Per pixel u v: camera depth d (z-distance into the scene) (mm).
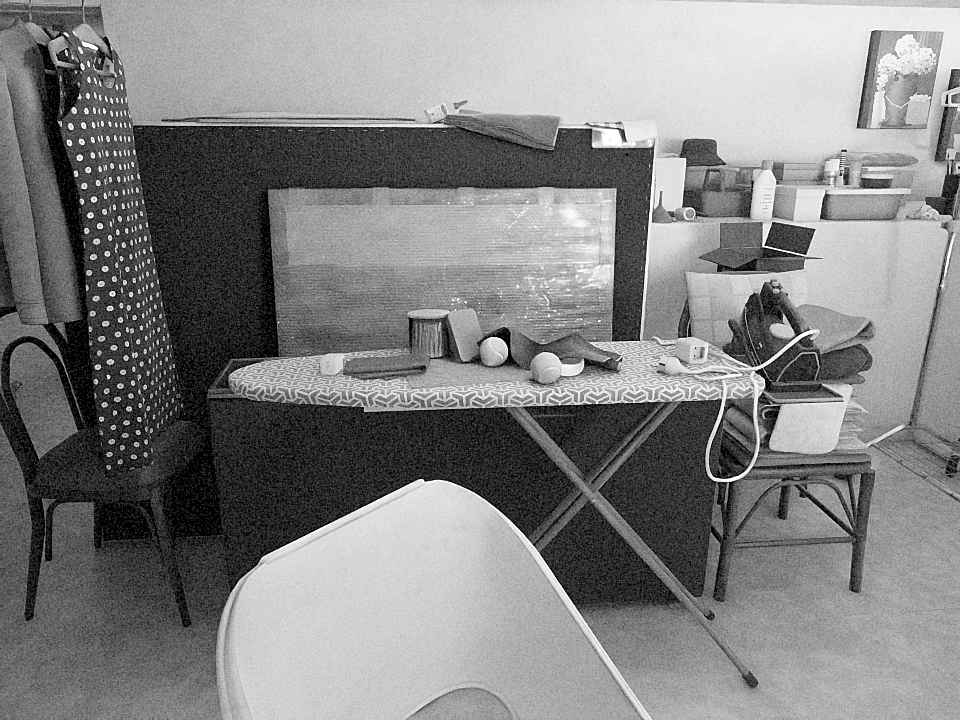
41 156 1593
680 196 3098
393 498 854
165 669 1851
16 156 1523
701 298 2304
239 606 685
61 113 1579
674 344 1696
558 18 3571
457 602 917
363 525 816
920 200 4072
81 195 1621
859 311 3077
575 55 3633
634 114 3755
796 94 3812
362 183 2154
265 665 700
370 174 2149
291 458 1830
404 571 856
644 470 1953
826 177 3301
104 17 3350
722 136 3839
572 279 2247
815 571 2288
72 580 2224
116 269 1708
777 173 3331
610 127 2155
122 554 2365
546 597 915
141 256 1896
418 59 3560
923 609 2103
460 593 919
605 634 1990
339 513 1892
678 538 2032
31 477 1927
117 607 2096
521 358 1590
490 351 1542
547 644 927
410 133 2124
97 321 1700
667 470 1960
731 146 3861
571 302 2262
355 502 1887
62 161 1864
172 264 2172
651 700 1755
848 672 1851
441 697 1762
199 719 1692
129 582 2215
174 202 2115
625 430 1908
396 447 1851
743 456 2037
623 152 2208
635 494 1973
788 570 2293
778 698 1763
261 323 2257
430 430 1846
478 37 3558
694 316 2312
